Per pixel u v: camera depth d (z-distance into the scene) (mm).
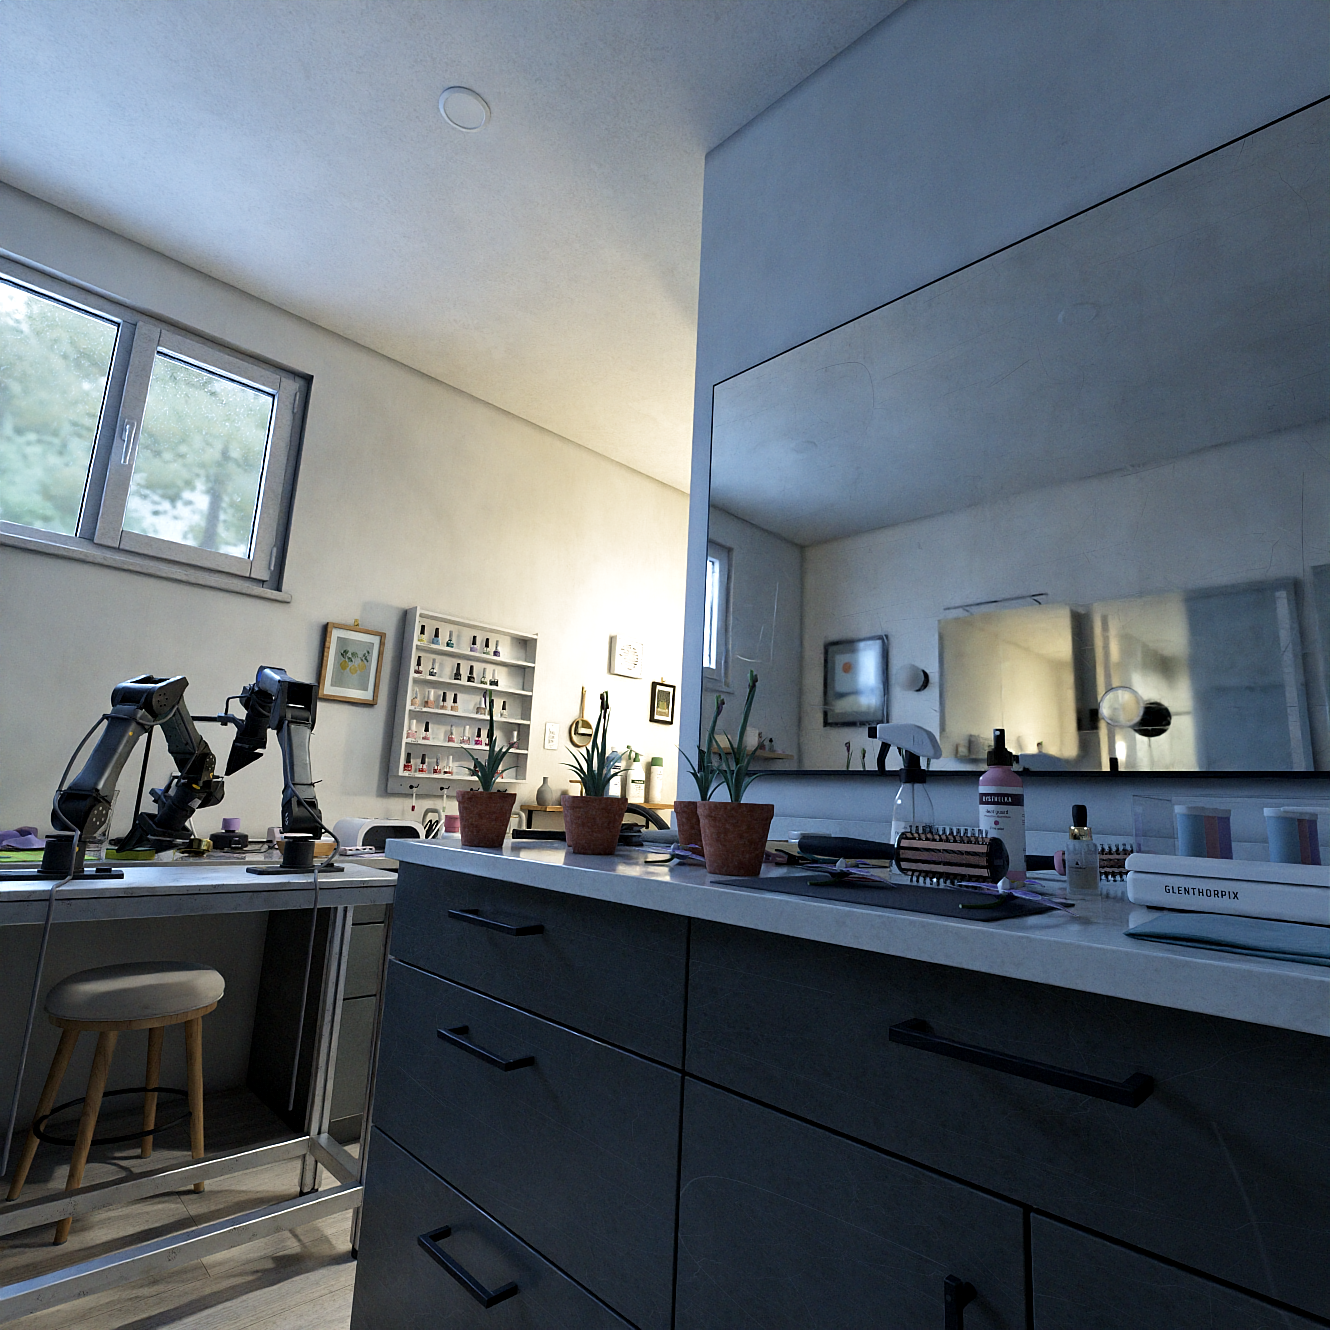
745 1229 651
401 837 2411
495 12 1626
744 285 1774
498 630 3095
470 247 2338
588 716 3480
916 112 1499
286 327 2683
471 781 3012
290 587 2607
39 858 1628
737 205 1839
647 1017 772
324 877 1579
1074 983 483
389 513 2891
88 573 2208
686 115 1852
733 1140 675
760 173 1799
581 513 3571
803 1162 623
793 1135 634
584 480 3604
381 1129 1108
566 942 881
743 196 1829
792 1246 618
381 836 2416
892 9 1582
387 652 2831
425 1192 1001
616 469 3760
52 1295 1183
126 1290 1384
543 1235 828
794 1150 631
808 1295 601
